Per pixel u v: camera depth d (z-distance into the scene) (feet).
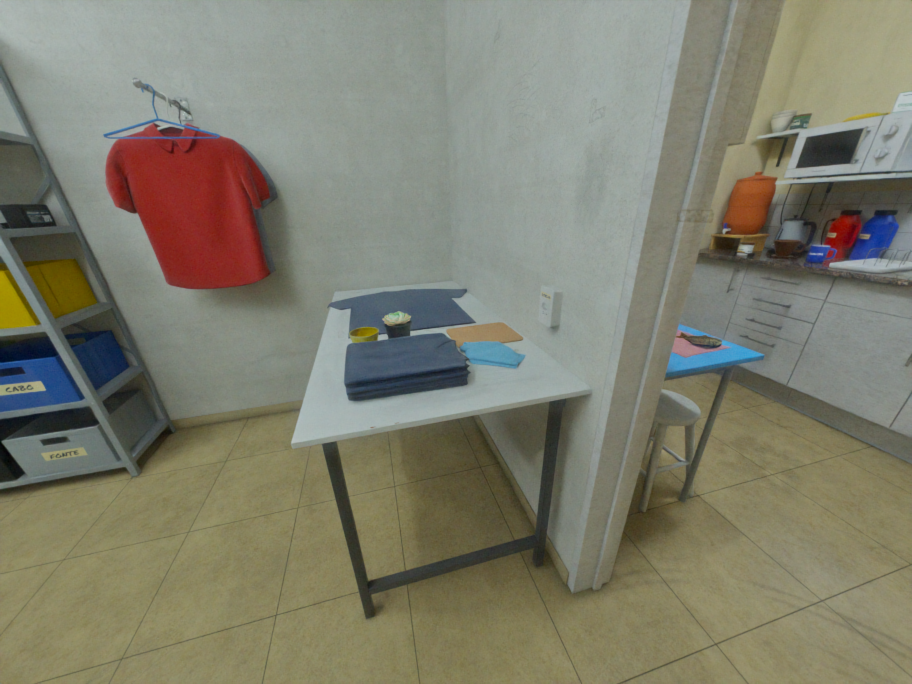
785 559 4.000
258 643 3.425
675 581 3.820
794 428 6.187
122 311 5.849
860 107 6.372
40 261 5.173
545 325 3.507
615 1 2.090
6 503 5.258
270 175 5.602
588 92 2.428
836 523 4.404
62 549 4.487
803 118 6.877
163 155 4.625
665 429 4.344
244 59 4.958
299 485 5.367
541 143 3.115
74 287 5.194
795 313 6.332
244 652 3.359
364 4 5.048
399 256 6.660
